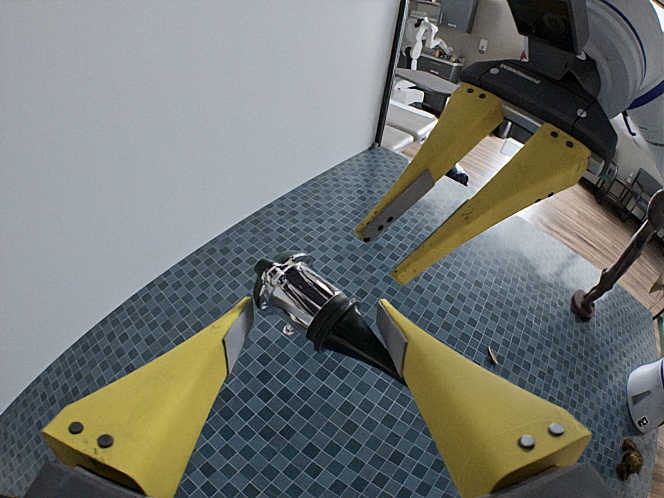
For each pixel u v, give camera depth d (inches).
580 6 2.52
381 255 25.08
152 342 16.50
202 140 18.02
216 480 11.25
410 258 5.27
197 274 21.21
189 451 2.25
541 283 24.86
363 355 5.13
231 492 10.93
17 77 5.00
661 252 97.64
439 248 5.21
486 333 20.31
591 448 12.45
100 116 10.76
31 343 10.75
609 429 13.25
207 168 19.78
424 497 11.71
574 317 21.99
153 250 18.91
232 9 13.27
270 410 14.96
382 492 11.97
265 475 12.07
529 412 2.14
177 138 16.19
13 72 4.61
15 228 8.33
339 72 25.73
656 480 19.51
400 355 4.31
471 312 21.67
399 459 13.50
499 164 119.24
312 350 18.20
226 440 13.14
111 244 15.33
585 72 4.16
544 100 4.66
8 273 8.41
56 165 9.63
